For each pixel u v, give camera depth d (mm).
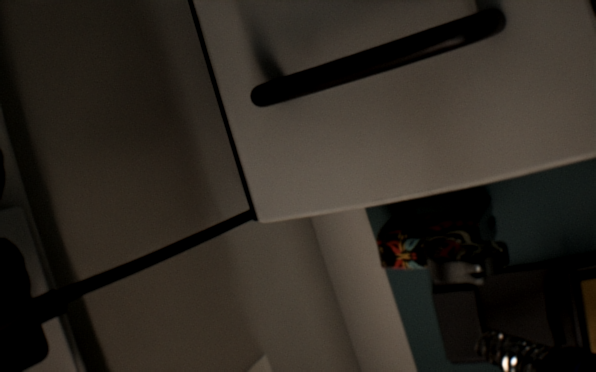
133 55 386
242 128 317
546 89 227
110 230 320
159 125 380
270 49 305
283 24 300
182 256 351
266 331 379
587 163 342
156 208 351
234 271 380
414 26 260
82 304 286
